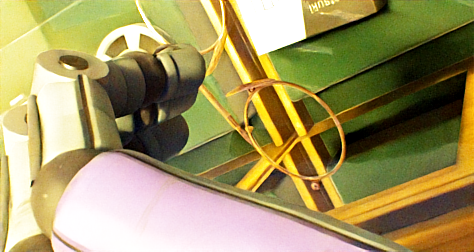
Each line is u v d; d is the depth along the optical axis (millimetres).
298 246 83
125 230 88
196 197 90
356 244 84
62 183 95
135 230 87
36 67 124
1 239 119
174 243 86
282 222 86
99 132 106
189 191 91
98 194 90
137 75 136
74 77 122
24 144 137
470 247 226
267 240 84
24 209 119
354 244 84
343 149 230
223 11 231
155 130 180
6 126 140
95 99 116
